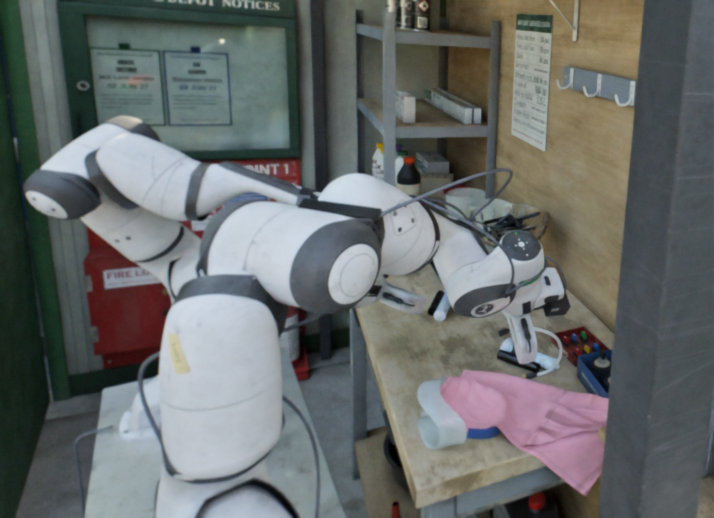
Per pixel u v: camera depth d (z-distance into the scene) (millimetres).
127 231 1153
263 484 686
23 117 2143
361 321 1493
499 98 2194
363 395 2064
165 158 1029
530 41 1905
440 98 2506
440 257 1042
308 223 653
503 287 1017
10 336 1939
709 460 956
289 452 1254
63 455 2119
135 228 1160
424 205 862
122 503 1095
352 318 1982
